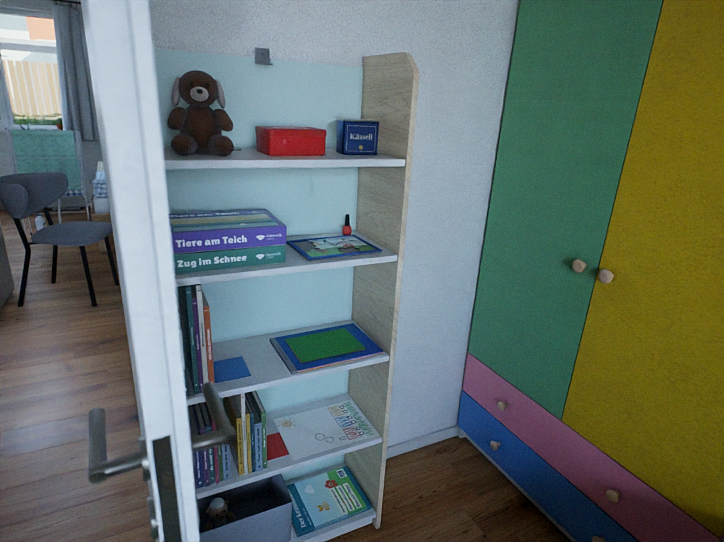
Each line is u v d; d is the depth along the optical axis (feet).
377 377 4.970
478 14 4.934
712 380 3.741
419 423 6.684
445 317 6.210
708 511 3.882
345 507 5.386
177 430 1.636
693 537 4.017
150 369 1.563
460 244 5.898
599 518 4.866
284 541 4.956
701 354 3.792
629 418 4.430
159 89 3.781
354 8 4.338
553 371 5.195
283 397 5.360
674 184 3.830
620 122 4.181
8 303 10.555
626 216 4.230
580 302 4.775
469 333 6.525
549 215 5.001
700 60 3.561
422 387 6.462
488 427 6.316
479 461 6.607
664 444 4.154
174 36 3.773
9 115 17.669
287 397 5.385
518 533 5.515
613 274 4.406
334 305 5.252
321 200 4.751
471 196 5.718
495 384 6.089
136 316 1.483
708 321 3.718
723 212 3.538
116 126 1.287
